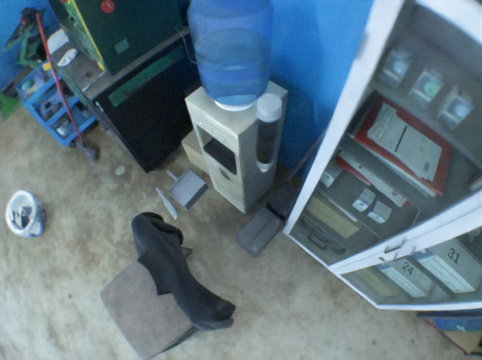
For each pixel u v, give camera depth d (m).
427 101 0.424
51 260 1.613
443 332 1.276
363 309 1.471
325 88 1.078
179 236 1.418
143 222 0.876
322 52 0.937
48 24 2.690
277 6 0.898
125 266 1.616
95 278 1.571
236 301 1.524
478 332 1.224
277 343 1.404
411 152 0.654
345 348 1.368
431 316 1.253
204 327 0.867
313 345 1.389
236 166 1.155
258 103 0.819
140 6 0.969
